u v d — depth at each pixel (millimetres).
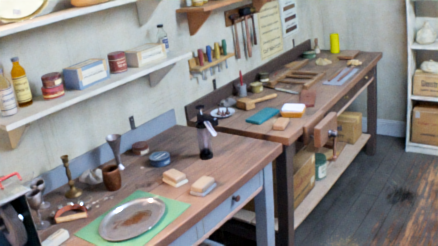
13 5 1656
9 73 1716
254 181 1862
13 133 1683
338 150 3049
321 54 3301
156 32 2263
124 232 1462
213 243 2366
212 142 2071
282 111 2228
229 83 2709
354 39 3531
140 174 1887
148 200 1639
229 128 2255
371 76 3023
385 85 3427
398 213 2457
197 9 2230
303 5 3417
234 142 2022
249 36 2772
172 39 2350
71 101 1666
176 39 2372
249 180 1831
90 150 2017
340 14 3560
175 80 2391
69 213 1659
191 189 1636
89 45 1978
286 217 2186
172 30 2345
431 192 2551
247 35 2769
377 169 3035
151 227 1466
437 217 2287
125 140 2144
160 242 1391
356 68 2792
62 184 1905
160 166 1916
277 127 2090
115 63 1925
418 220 2325
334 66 2933
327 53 3297
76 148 1972
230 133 2260
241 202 1804
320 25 3681
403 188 2701
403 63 3247
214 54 2589
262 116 2265
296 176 2449
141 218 1531
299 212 2465
